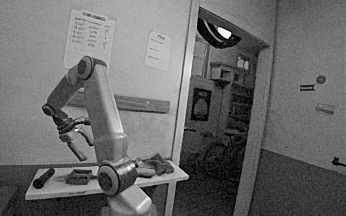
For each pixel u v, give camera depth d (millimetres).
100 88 400
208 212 1943
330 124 1110
